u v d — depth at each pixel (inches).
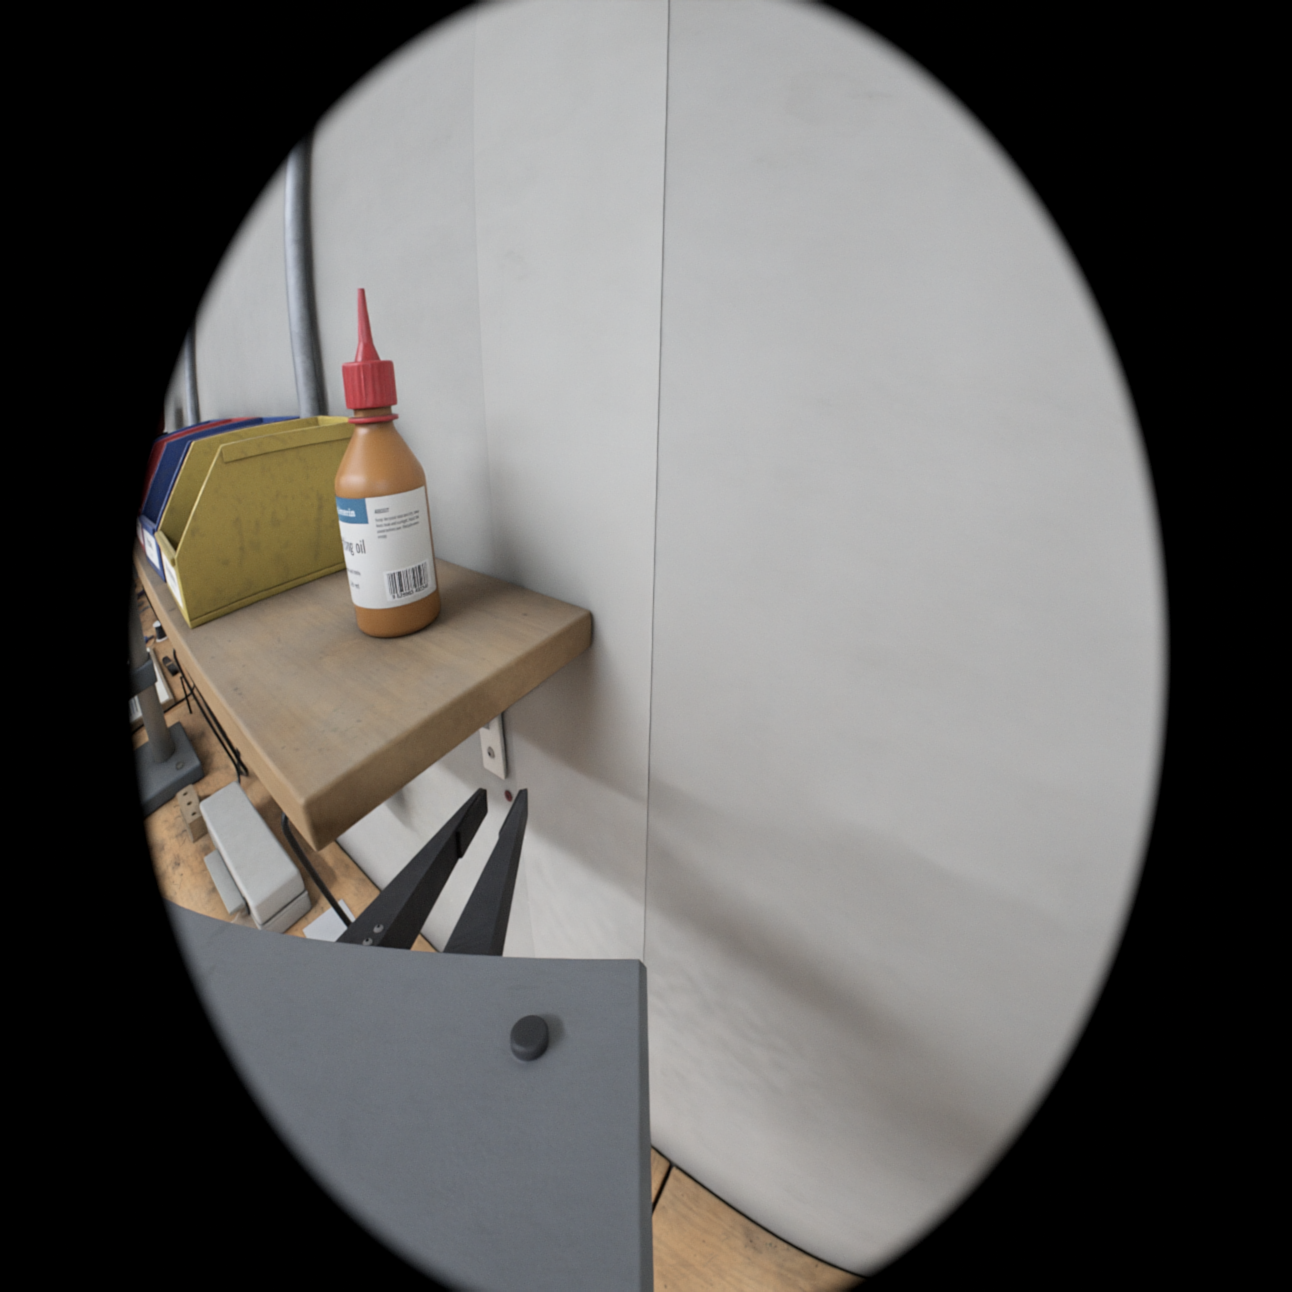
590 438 9.16
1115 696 5.64
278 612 9.74
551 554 10.59
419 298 10.63
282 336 14.83
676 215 7.11
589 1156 2.09
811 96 5.63
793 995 10.46
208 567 9.05
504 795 14.58
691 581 8.88
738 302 7.03
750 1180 13.80
